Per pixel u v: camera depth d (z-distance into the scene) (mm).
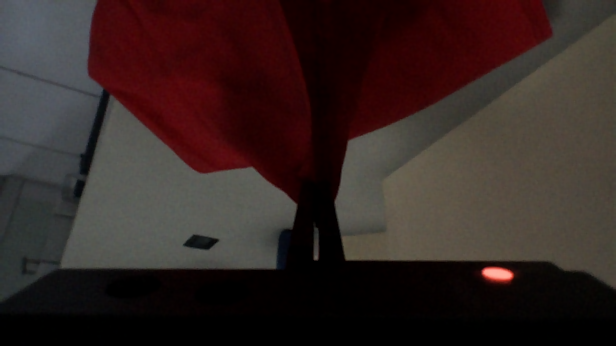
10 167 1890
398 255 325
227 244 501
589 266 199
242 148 181
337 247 118
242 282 72
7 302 65
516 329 60
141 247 510
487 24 208
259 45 172
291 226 454
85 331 62
